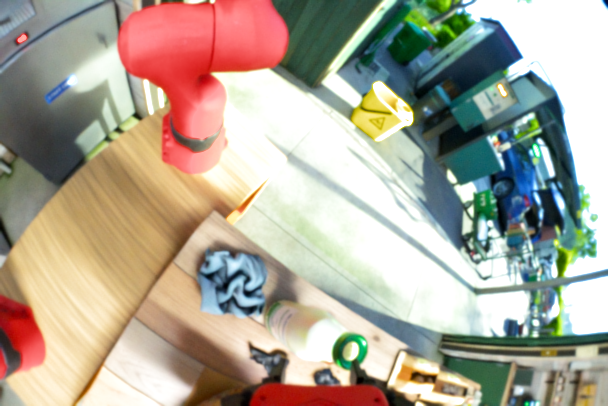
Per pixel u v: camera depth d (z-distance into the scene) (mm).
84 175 367
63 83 440
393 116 1724
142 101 956
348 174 1761
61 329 252
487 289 2250
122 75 729
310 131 1711
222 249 418
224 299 356
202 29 183
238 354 369
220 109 348
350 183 1742
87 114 680
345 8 1140
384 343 525
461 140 2393
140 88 856
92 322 301
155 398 265
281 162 622
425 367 471
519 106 1520
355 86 2267
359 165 1855
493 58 1789
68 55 377
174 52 186
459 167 2493
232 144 569
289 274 465
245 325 394
